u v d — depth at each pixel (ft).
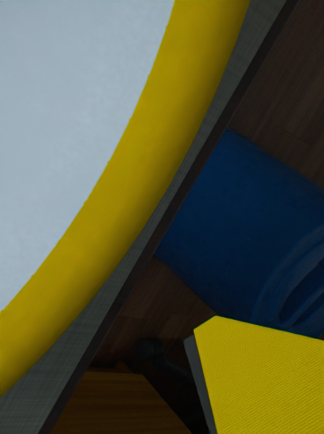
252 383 0.206
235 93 0.582
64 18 0.318
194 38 0.319
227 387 0.213
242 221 3.253
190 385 4.972
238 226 3.254
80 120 0.331
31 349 0.363
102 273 0.366
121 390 4.308
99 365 4.700
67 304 0.361
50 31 0.321
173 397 5.545
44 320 0.358
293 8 0.570
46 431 0.679
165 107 0.332
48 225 0.343
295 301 3.552
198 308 5.065
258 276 3.110
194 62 0.325
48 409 0.659
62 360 0.631
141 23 0.314
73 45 0.322
